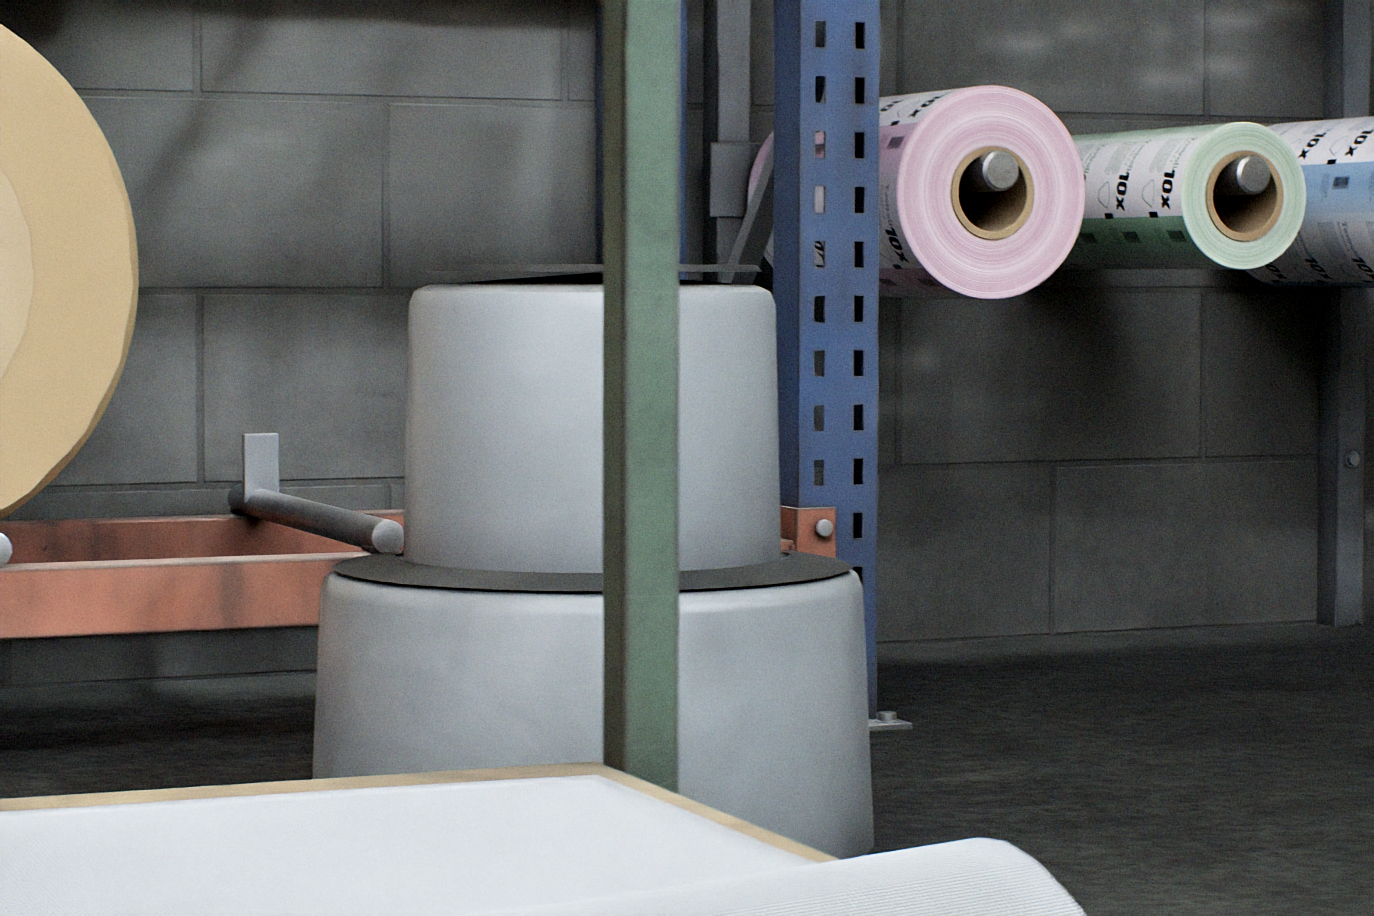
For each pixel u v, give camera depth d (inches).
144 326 125.57
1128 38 142.34
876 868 34.03
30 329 103.13
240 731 112.88
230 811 43.51
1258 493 146.35
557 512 85.81
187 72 125.69
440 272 130.26
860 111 112.99
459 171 130.34
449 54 129.90
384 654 85.76
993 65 139.75
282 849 40.90
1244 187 124.75
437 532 87.84
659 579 49.92
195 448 126.65
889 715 113.63
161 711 117.97
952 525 140.20
